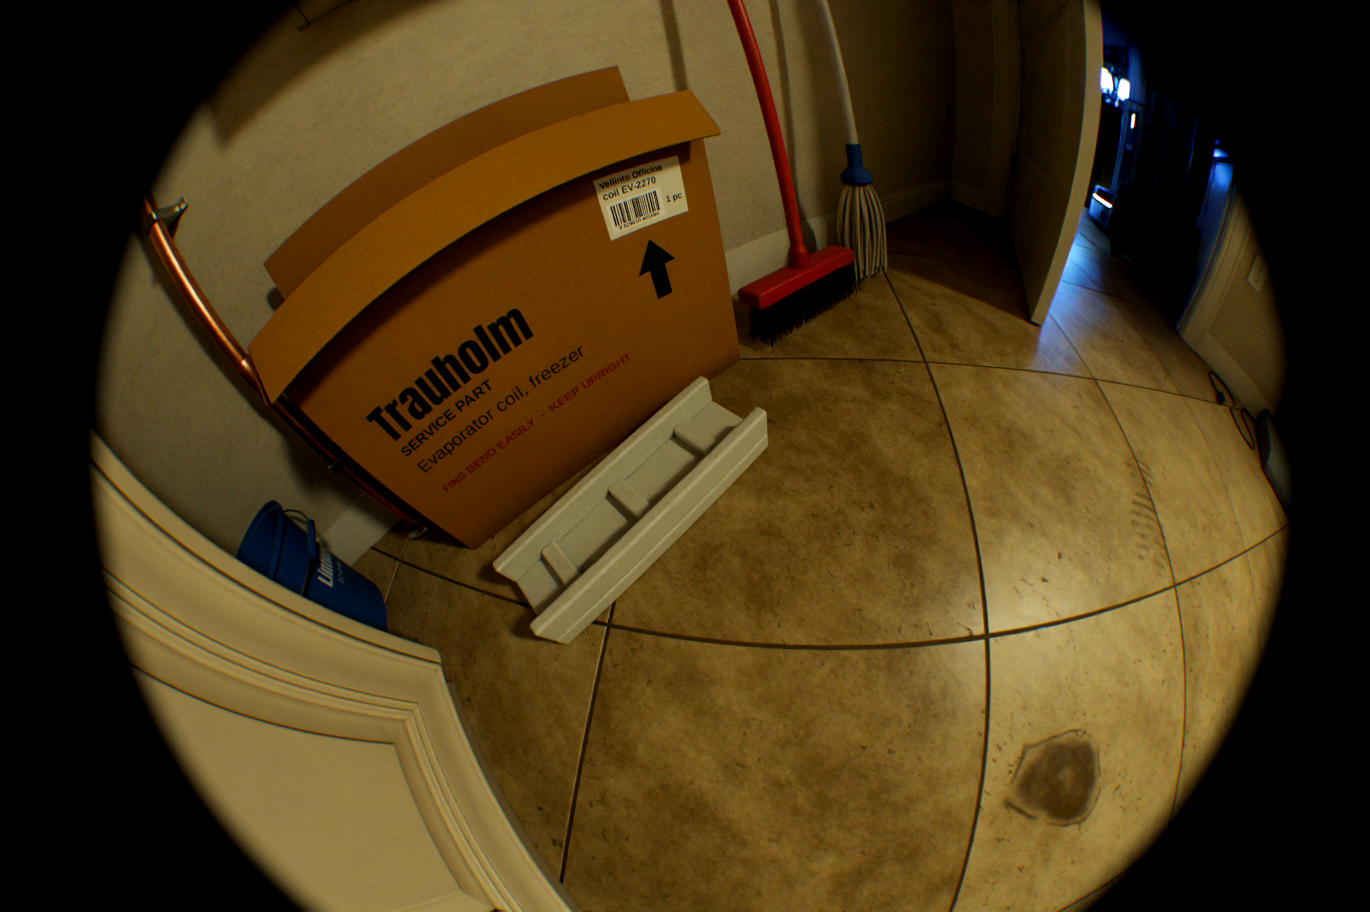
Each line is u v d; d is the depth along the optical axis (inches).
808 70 18.51
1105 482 13.19
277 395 7.12
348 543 19.78
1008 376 19.61
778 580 15.83
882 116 25.20
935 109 27.60
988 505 15.20
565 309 15.21
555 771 11.68
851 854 7.48
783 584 15.67
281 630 5.00
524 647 15.72
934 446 18.01
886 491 17.19
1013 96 19.77
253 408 10.86
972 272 27.79
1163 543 9.15
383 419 12.09
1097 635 9.03
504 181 9.46
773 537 17.12
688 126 11.55
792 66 17.79
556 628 14.08
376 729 6.28
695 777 11.11
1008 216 33.13
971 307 24.52
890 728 10.71
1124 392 15.89
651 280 17.00
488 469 17.38
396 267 8.58
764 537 17.22
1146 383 15.45
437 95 9.32
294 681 4.39
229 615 3.27
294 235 7.87
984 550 13.98
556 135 9.70
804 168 25.70
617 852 8.97
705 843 9.05
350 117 6.97
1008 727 8.73
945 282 27.15
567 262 13.86
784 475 19.00
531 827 9.72
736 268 28.53
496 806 7.67
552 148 9.80
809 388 22.21
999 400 18.68
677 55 14.23
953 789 8.00
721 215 24.93
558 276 14.02
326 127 6.35
